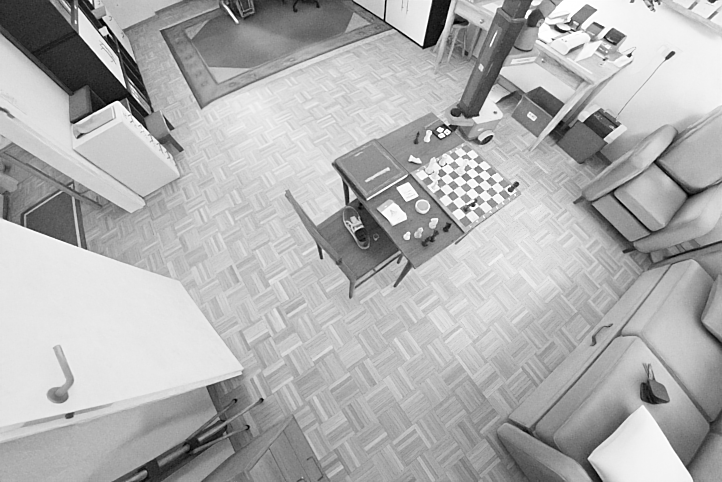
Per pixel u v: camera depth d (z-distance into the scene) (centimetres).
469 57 255.8
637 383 103.4
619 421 98.1
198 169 206.2
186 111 235.1
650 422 87.4
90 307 81.9
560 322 155.7
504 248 175.8
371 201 110.4
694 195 141.8
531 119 210.8
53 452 57.0
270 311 161.1
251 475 71.5
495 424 135.1
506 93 238.3
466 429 134.6
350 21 292.4
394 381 144.9
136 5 295.8
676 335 110.1
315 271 171.0
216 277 170.0
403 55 263.6
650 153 134.9
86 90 156.0
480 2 175.5
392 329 156.2
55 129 129.8
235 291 166.2
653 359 107.3
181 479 89.6
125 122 146.7
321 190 195.8
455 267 170.9
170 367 95.1
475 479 125.0
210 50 275.2
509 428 121.6
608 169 153.8
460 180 112.6
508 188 109.9
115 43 216.6
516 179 198.6
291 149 212.3
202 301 163.7
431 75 249.6
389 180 111.3
